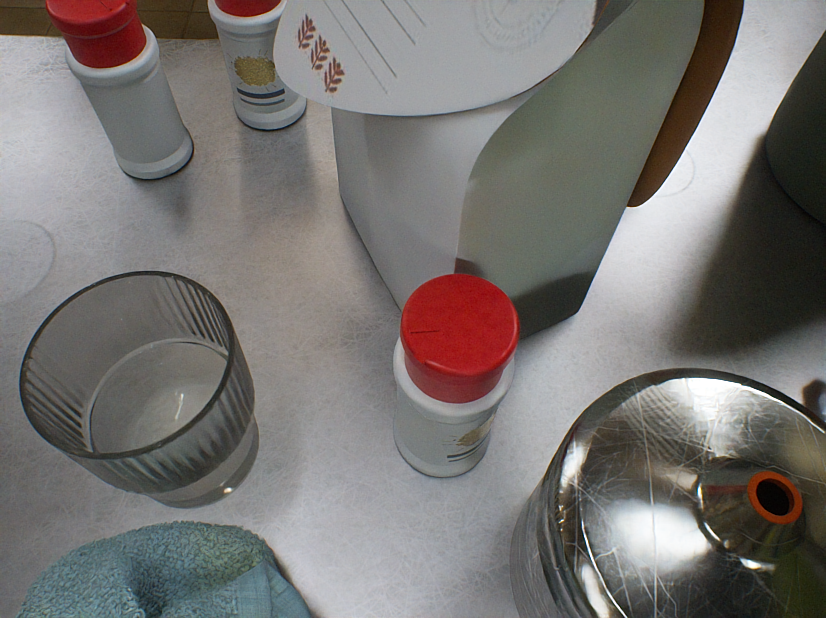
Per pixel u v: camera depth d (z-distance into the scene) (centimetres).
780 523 15.5
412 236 25.4
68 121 38.2
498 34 17.5
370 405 29.2
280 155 37.0
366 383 29.7
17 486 27.1
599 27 16.9
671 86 20.3
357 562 25.7
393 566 25.7
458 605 25.0
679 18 18.5
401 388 22.2
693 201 35.5
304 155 37.0
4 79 40.0
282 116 37.4
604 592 16.8
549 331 31.2
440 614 24.8
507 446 28.2
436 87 19.4
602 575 16.9
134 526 26.3
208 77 40.3
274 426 28.6
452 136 19.3
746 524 15.9
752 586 16.1
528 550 21.9
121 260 33.1
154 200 35.2
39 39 42.0
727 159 37.2
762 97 39.9
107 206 34.9
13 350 30.4
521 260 24.8
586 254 26.7
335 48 23.1
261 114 37.1
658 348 30.8
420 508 26.8
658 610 16.3
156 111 32.8
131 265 33.0
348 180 31.8
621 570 16.9
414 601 25.0
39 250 33.4
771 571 16.2
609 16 16.8
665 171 22.7
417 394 21.8
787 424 18.9
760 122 38.8
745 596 16.1
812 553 16.5
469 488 27.3
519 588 23.7
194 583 22.0
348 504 26.9
